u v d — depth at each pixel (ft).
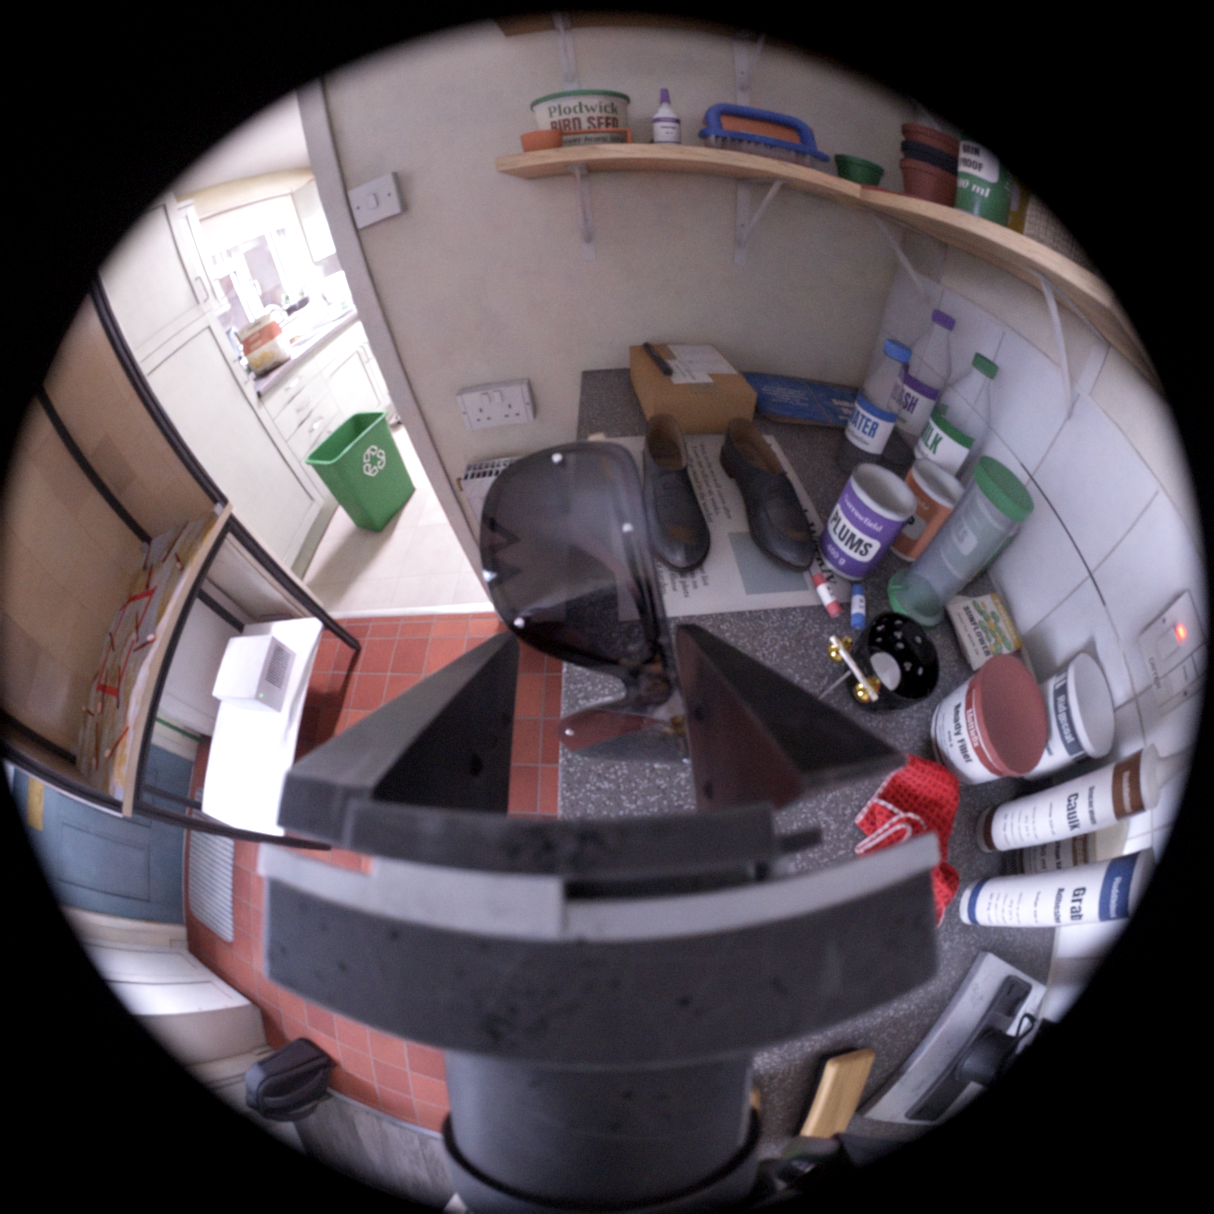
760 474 1.317
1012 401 0.839
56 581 1.065
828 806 0.891
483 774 0.306
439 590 5.121
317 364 4.849
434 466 2.736
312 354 4.644
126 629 1.814
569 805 0.966
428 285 1.570
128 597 2.053
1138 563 0.350
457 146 0.825
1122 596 0.445
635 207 1.243
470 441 2.620
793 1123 0.323
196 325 2.077
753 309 1.724
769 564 1.304
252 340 3.554
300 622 4.131
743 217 1.212
